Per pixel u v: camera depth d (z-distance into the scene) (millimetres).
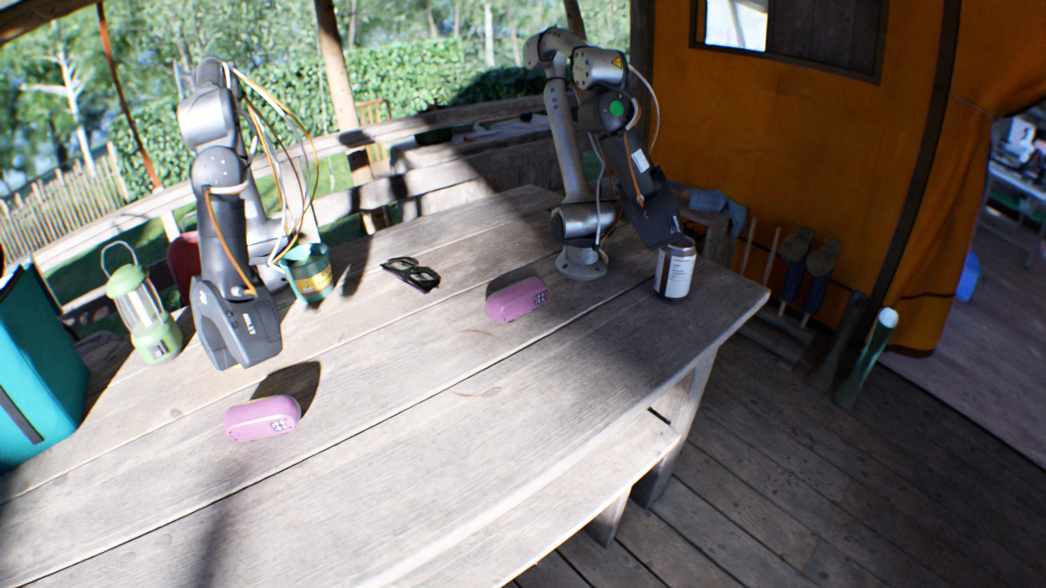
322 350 638
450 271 834
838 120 1347
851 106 1275
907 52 980
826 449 1222
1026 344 1462
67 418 416
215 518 372
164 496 380
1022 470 862
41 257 672
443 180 1561
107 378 550
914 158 1135
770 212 1795
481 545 658
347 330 681
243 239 428
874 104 1189
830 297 1674
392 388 569
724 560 962
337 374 591
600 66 552
